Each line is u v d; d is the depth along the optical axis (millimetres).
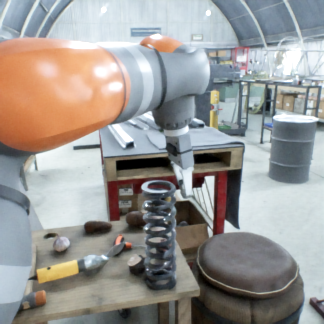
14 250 289
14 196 321
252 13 12941
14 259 289
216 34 15263
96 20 14029
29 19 9184
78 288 880
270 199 3164
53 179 3899
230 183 1699
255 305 984
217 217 1659
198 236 1763
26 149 329
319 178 3690
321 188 3401
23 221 316
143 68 487
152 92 517
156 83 522
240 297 1019
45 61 287
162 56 541
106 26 14181
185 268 954
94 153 5012
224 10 14662
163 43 633
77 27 13970
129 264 925
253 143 5356
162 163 1634
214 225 1700
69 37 14033
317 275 2028
